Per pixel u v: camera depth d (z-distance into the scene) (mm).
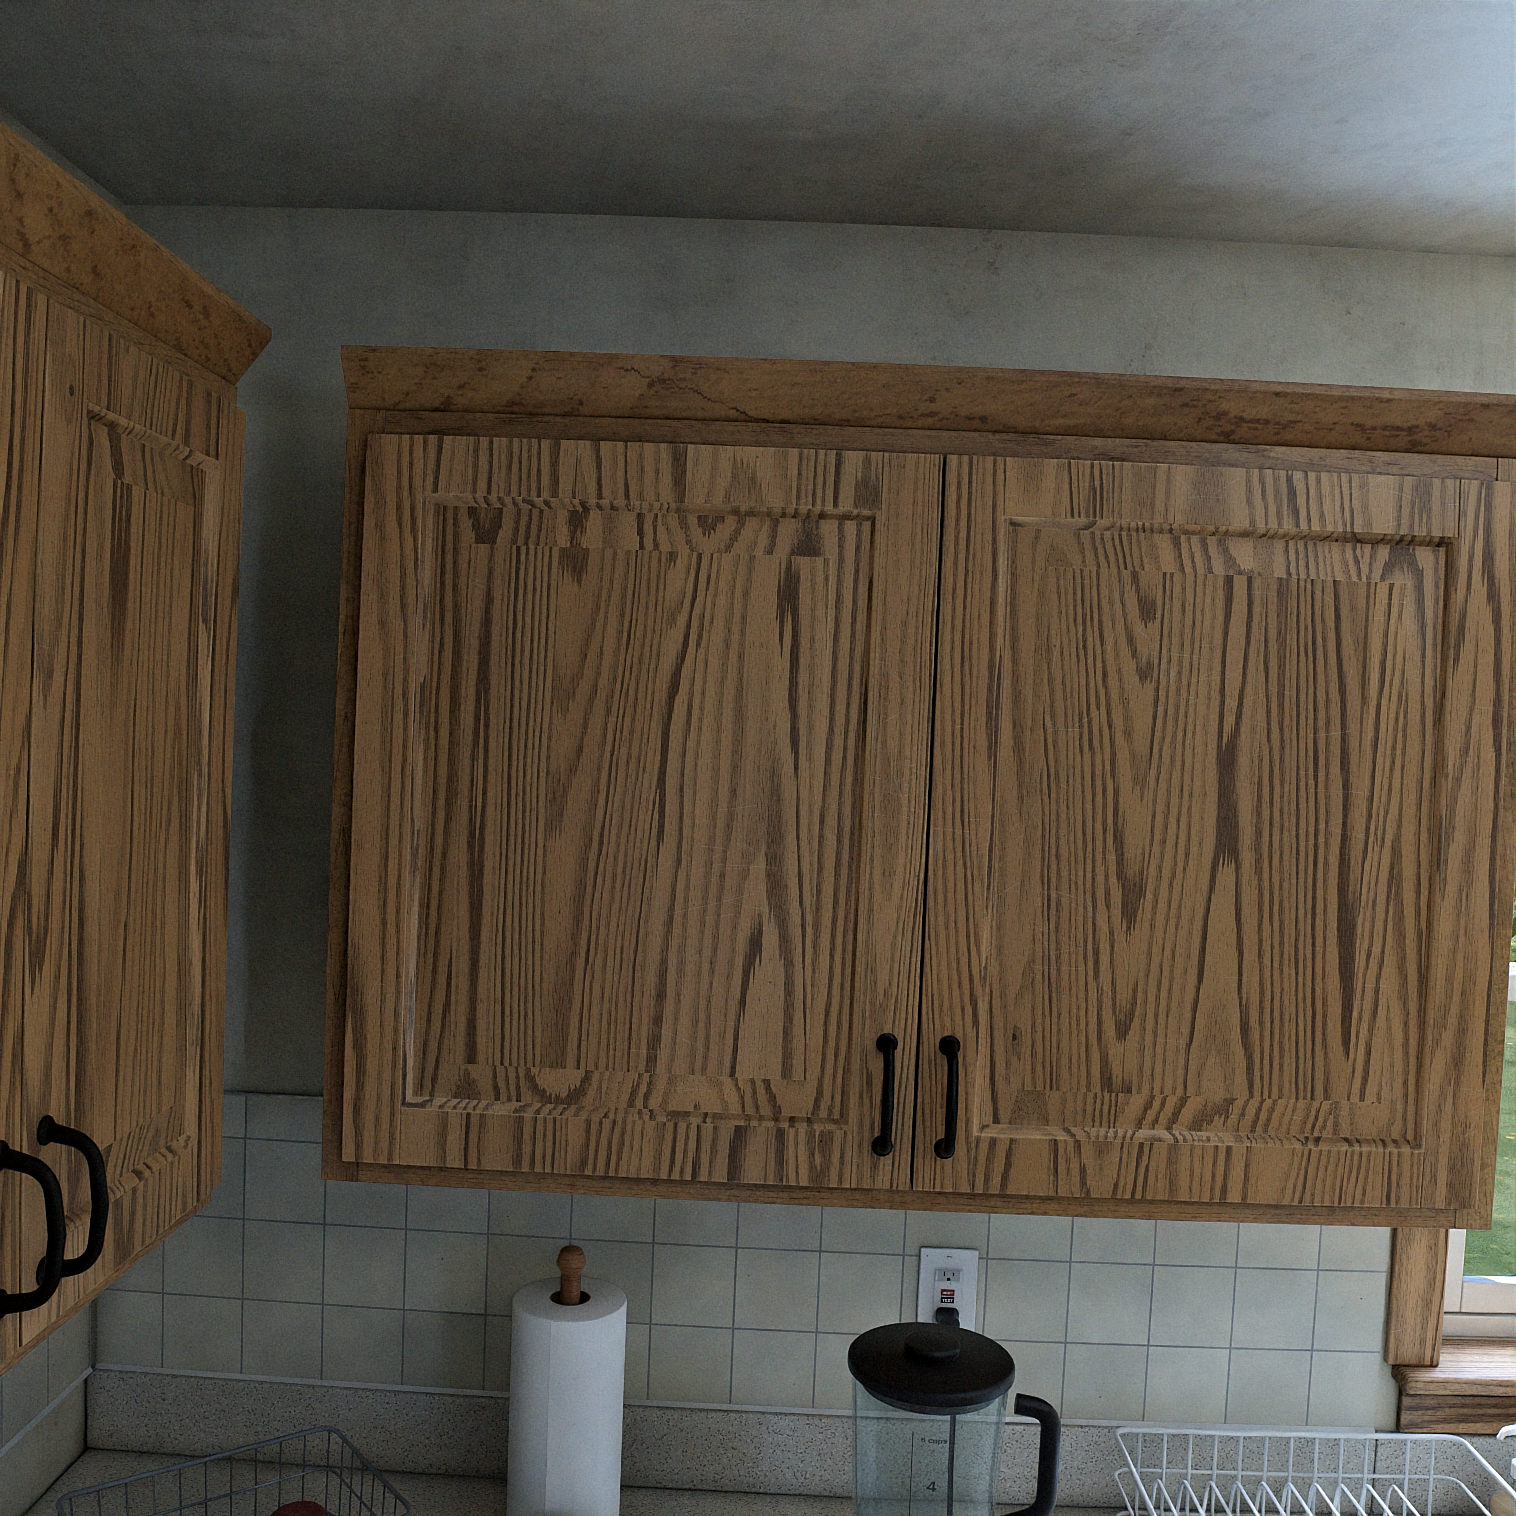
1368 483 1336
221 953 1265
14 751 903
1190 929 1349
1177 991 1350
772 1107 1366
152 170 1565
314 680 1687
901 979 1354
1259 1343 1673
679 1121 1361
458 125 1422
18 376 885
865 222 1658
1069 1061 1353
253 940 1694
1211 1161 1352
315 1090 1697
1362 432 1348
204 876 1221
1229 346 1659
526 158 1503
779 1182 1360
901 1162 1357
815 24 1183
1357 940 1346
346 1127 1366
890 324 1666
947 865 1351
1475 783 1340
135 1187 1103
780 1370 1684
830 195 1577
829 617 1350
